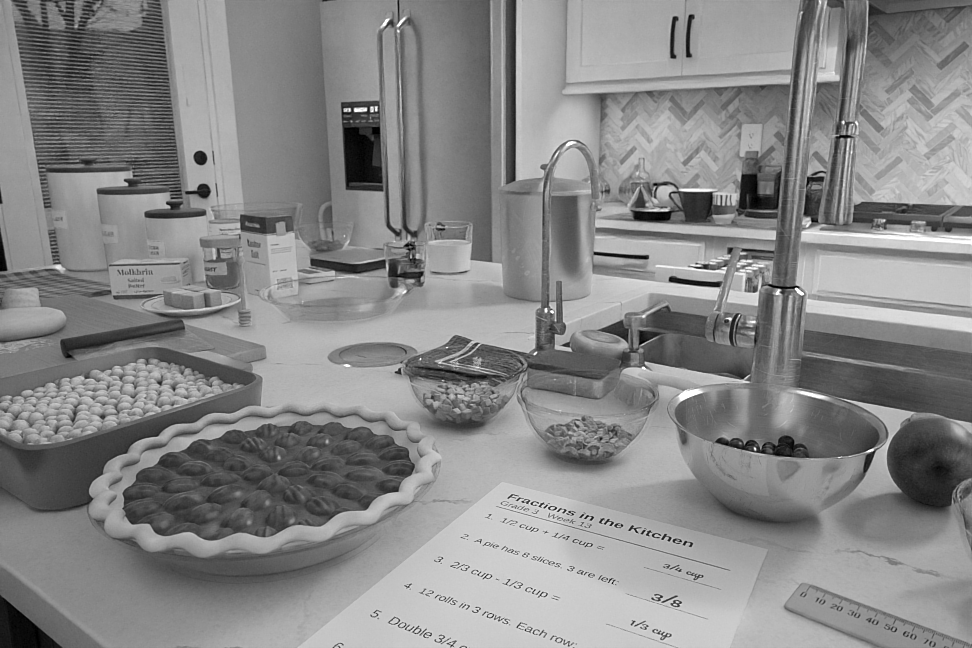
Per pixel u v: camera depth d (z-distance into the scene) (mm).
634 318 891
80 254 1636
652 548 529
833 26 2398
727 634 438
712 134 2995
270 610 464
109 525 471
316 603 471
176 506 520
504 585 486
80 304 1240
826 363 1228
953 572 501
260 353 984
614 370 858
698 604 466
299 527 461
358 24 3040
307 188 3691
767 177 2764
